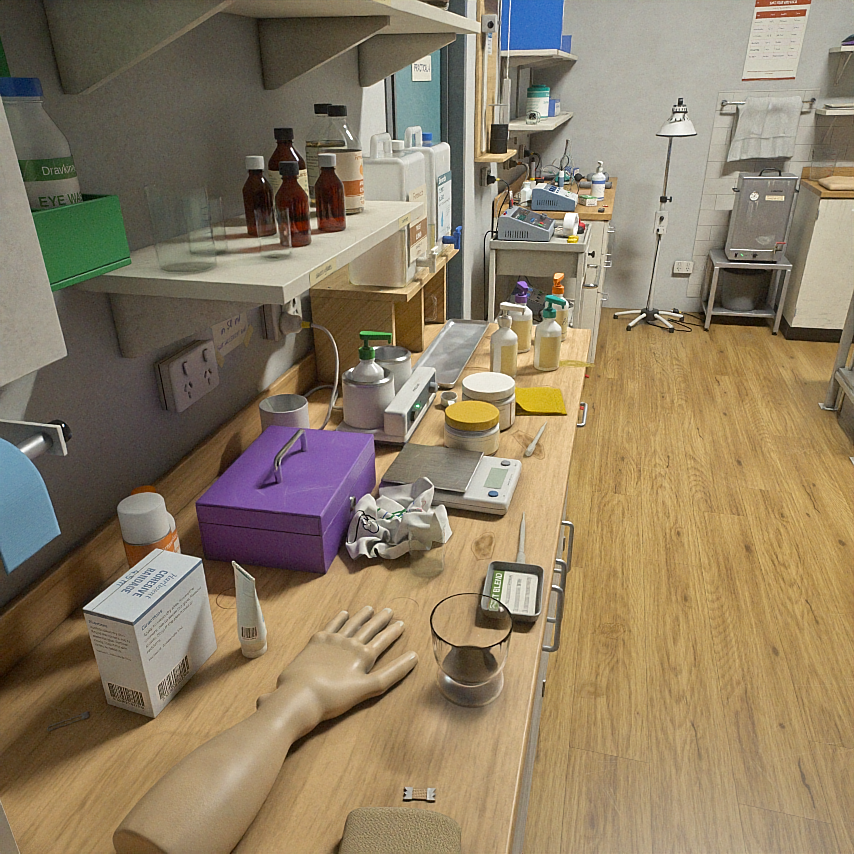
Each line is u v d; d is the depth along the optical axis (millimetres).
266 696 746
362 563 1008
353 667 790
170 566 791
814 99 4456
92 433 946
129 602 738
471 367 1695
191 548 1046
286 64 1269
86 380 926
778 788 1713
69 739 747
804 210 4486
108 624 727
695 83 4575
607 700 1948
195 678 819
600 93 4723
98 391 950
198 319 929
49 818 670
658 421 3524
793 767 1764
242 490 1006
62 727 761
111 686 771
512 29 3403
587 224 3591
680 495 2897
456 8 2711
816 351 4391
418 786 691
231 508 971
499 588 944
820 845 1591
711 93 4577
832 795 1698
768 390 3858
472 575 981
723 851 1577
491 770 706
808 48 4367
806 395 3792
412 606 925
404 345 1798
